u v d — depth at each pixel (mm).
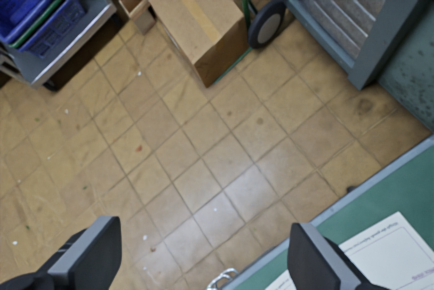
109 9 1449
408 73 1037
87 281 82
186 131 1417
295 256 105
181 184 1389
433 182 471
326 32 1222
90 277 84
